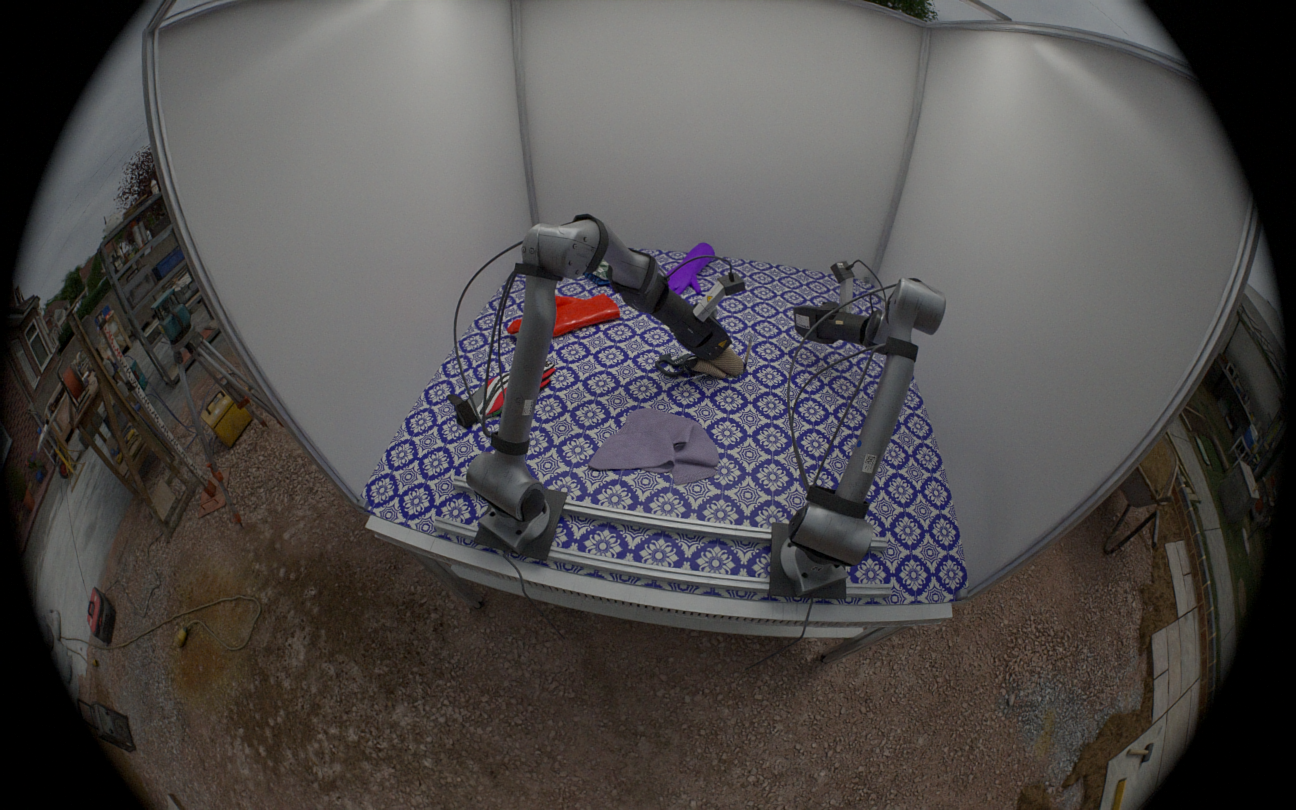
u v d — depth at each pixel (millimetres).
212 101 199
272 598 1107
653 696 1051
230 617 982
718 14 770
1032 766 566
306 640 1027
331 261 561
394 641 1103
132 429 1293
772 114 975
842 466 783
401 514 699
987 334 639
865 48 737
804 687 1039
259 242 393
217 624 935
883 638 807
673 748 932
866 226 1163
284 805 498
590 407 891
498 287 1228
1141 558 993
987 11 306
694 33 828
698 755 911
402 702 957
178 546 1123
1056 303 423
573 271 501
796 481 762
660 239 1365
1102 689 635
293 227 453
